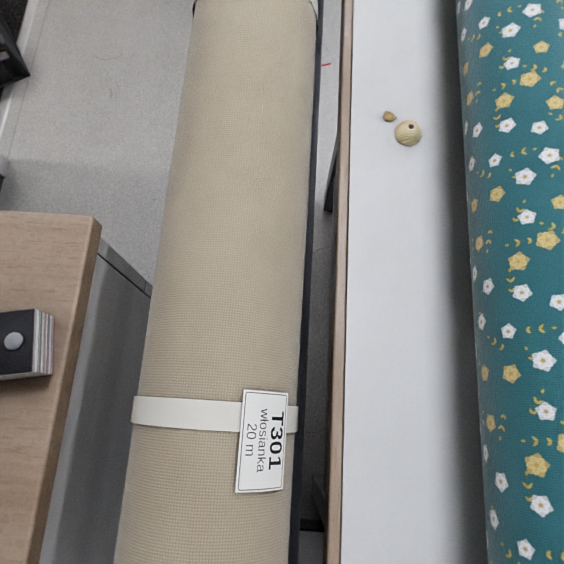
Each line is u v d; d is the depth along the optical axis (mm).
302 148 457
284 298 402
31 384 376
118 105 1565
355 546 387
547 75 360
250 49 446
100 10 1681
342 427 415
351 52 534
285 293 404
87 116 1552
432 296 450
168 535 325
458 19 452
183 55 1625
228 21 459
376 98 515
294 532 445
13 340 349
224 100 431
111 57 1621
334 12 1683
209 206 399
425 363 431
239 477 339
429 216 474
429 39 539
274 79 444
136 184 1479
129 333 547
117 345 510
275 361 382
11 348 348
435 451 409
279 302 396
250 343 371
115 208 1455
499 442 316
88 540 463
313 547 978
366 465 405
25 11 1677
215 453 341
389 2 554
